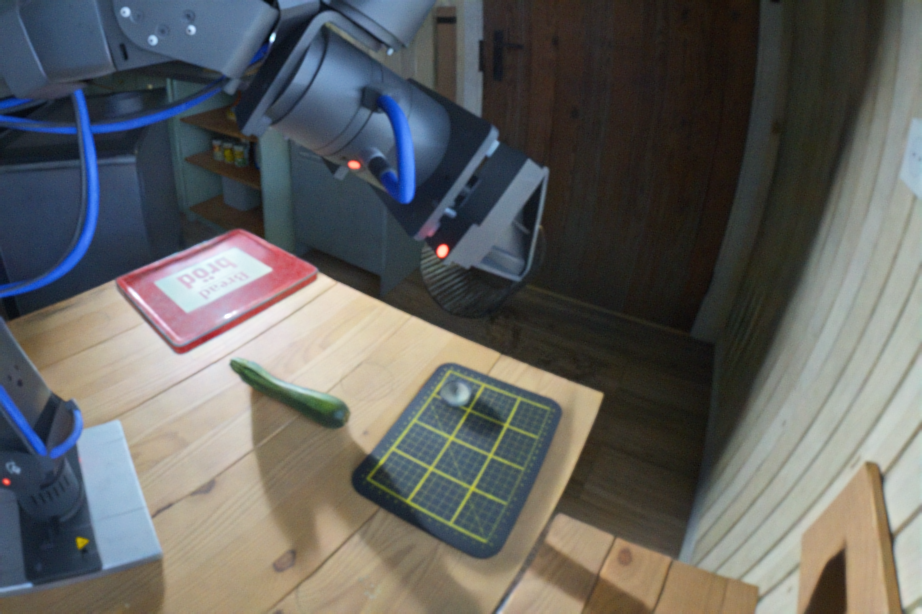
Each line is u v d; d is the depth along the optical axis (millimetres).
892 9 274
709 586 233
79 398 530
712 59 1021
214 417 498
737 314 915
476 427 423
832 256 410
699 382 927
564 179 1497
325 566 299
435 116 240
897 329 177
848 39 439
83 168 277
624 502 686
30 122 308
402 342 594
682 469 689
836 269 382
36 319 700
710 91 1040
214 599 274
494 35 1623
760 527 276
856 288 300
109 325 688
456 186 219
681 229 1157
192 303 590
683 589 253
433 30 1839
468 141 224
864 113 368
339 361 576
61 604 258
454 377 507
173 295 611
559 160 1504
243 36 210
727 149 1013
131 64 223
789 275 600
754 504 335
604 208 1383
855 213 357
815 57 619
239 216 2454
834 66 507
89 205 280
